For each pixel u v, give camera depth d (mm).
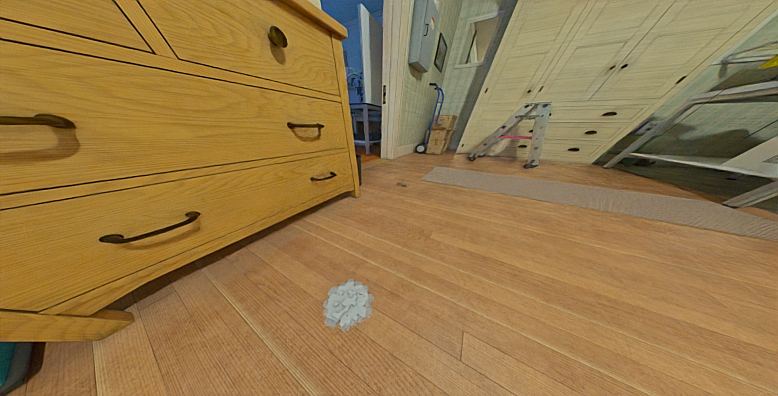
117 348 275
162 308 336
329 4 2082
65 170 199
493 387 242
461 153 2511
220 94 283
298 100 399
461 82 2253
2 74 156
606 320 331
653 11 1171
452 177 1258
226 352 273
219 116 294
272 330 304
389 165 1627
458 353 278
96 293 259
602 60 1402
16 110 166
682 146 1738
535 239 572
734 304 367
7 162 172
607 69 1415
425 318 328
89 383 238
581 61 1455
